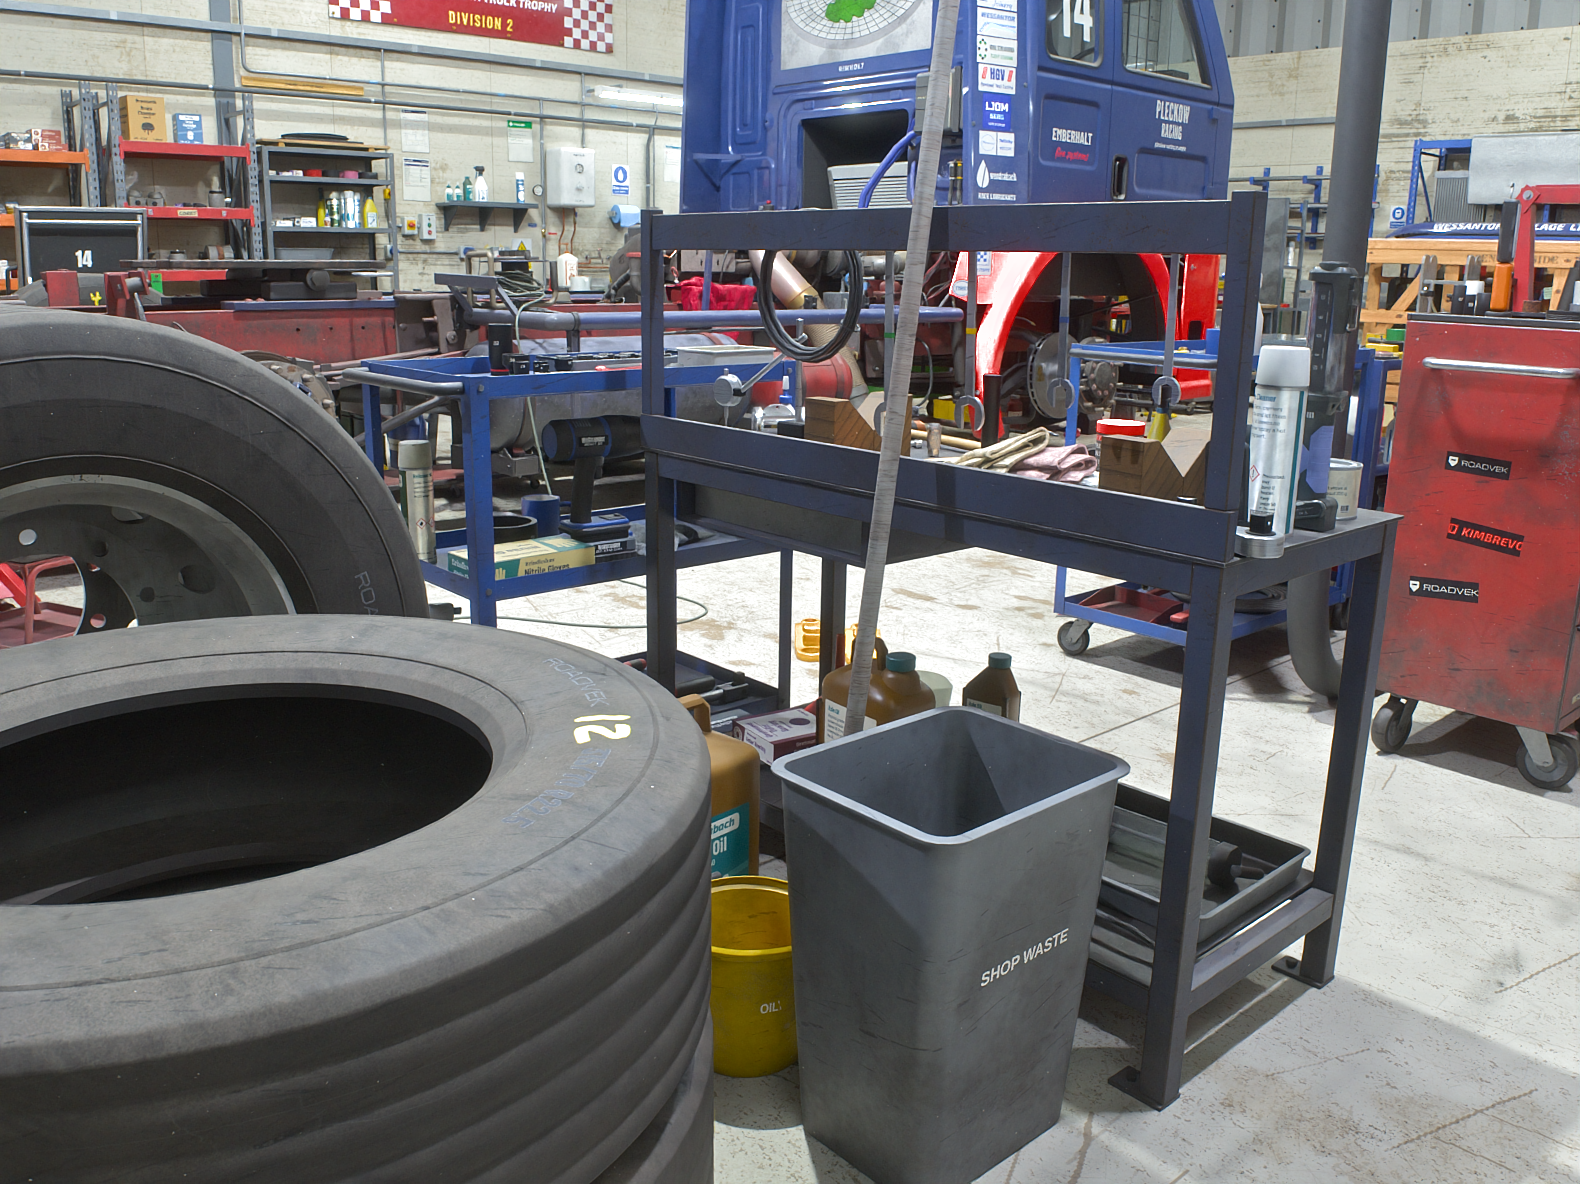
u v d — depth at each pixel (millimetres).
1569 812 2608
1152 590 3644
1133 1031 1837
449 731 1715
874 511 1773
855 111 6431
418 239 9161
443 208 9235
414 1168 884
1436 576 2757
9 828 1540
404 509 2468
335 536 1842
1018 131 5672
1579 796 2690
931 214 1713
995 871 1384
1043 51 5662
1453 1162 1554
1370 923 2151
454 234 9338
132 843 1605
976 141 5563
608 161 10080
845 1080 1520
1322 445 1647
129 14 7570
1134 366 6918
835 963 1488
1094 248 1542
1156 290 6644
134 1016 785
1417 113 11147
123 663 1469
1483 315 2762
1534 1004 1903
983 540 1750
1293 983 1965
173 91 7874
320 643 1553
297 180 8123
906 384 1742
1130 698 3292
